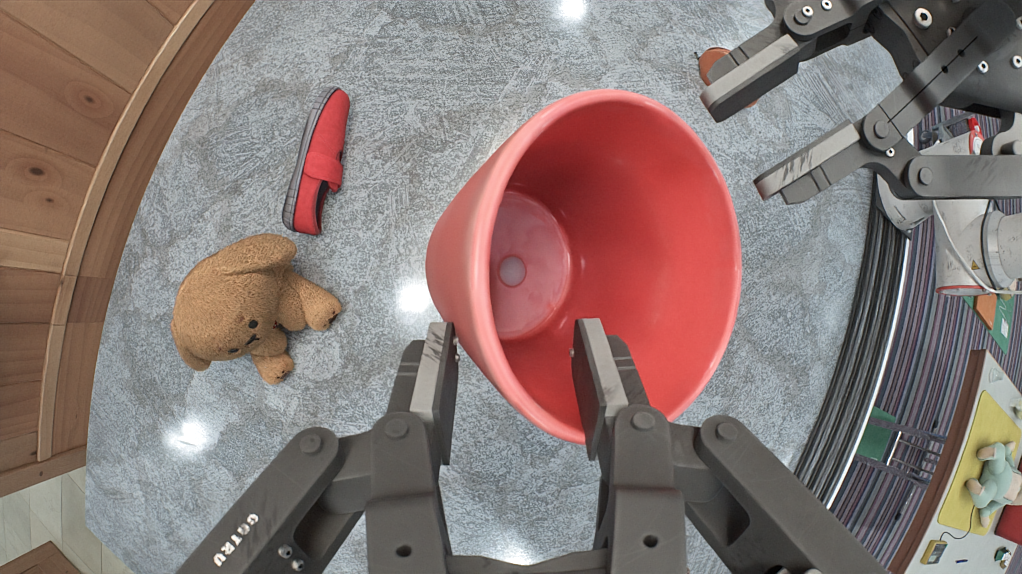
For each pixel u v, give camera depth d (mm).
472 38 533
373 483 68
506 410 494
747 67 99
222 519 56
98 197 552
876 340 520
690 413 501
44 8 261
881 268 519
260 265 361
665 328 154
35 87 312
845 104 558
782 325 516
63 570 984
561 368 162
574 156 153
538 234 199
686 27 551
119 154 569
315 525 76
